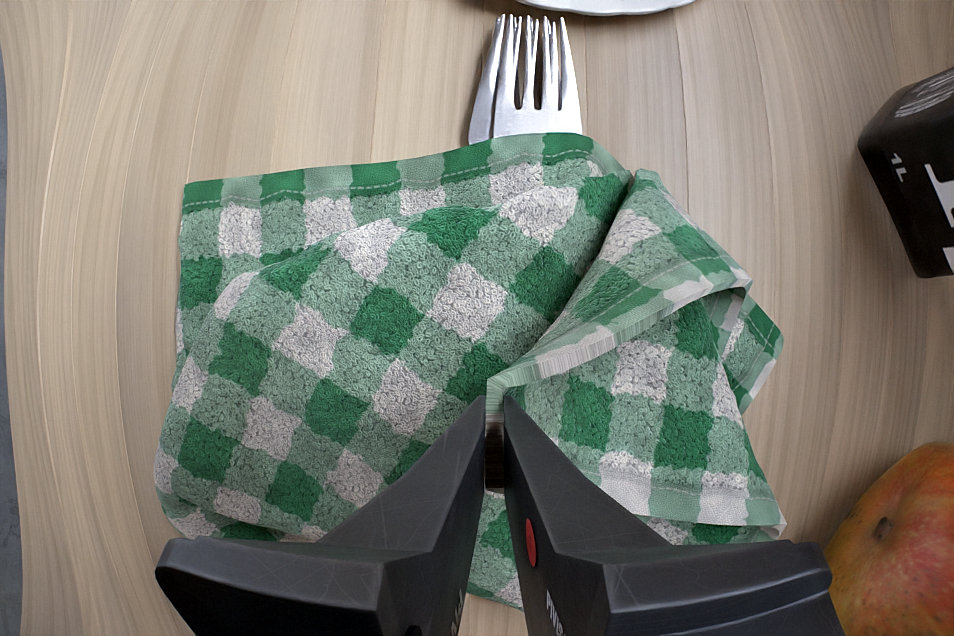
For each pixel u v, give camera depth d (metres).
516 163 0.187
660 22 0.202
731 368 0.198
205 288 0.191
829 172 0.207
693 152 0.205
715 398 0.170
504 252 0.164
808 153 0.206
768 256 0.208
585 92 0.203
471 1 0.200
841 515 0.215
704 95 0.204
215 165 0.201
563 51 0.189
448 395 0.170
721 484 0.161
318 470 0.181
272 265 0.169
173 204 0.201
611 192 0.178
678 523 0.187
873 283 0.210
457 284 0.165
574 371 0.160
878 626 0.127
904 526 0.143
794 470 0.212
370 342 0.170
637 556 0.055
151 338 0.203
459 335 0.168
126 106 0.197
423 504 0.080
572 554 0.064
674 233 0.154
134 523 0.206
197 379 0.165
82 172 0.198
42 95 0.194
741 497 0.160
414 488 0.085
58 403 0.202
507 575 0.175
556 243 0.168
